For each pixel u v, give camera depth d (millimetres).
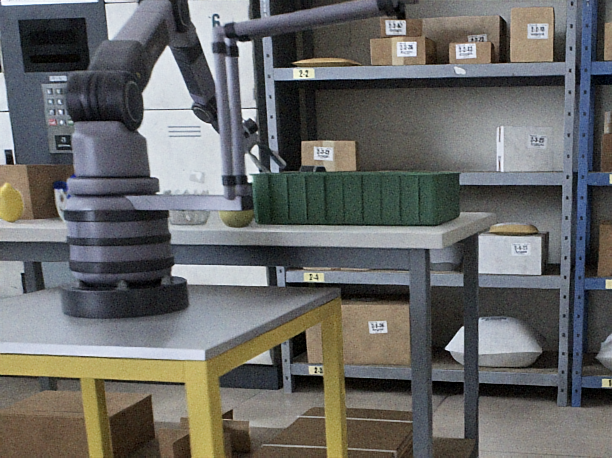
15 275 3650
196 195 1342
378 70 3170
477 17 3289
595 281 3221
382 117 3669
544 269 3373
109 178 1347
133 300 1370
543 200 3635
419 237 1582
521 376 3365
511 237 3255
